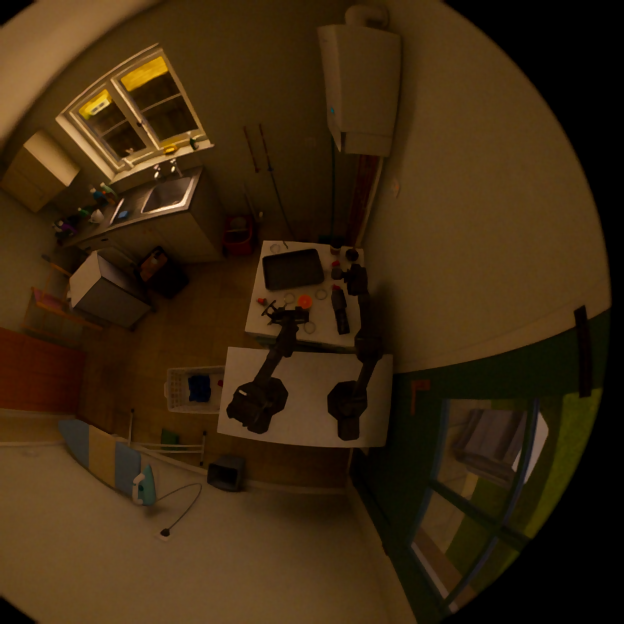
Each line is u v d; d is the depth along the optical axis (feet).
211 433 5.715
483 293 1.012
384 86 1.267
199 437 5.758
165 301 7.697
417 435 1.817
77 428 3.761
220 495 3.956
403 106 1.376
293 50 1.835
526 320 0.496
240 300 6.854
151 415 6.398
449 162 1.074
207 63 2.297
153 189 5.624
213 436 5.668
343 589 0.806
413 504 1.240
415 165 1.761
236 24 1.333
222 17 1.154
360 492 2.999
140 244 6.507
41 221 5.979
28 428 5.086
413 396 1.963
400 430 2.375
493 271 0.857
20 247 5.235
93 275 5.215
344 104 1.808
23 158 2.954
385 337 3.586
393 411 2.799
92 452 3.440
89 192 6.101
